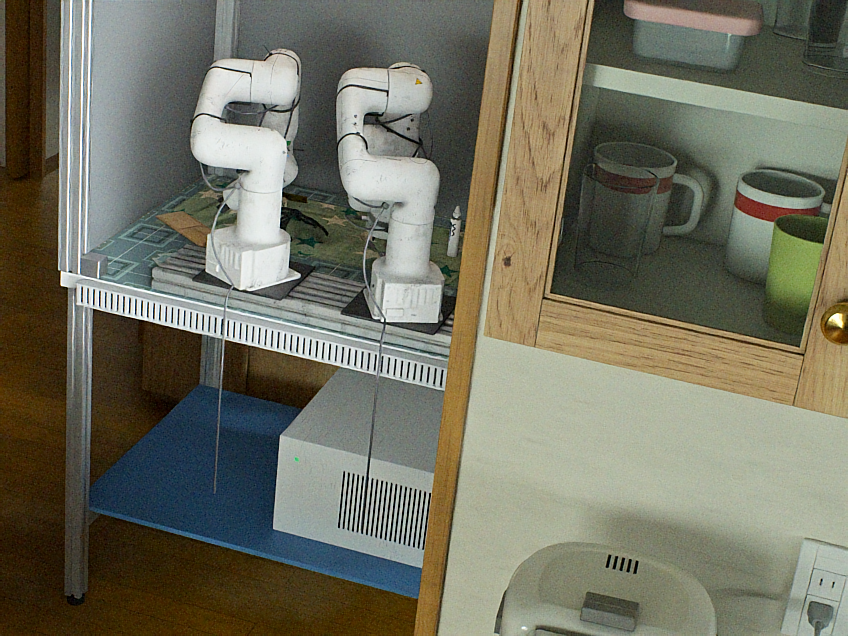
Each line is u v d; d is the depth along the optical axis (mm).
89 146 2807
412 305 2713
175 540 3468
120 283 2864
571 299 1241
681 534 1645
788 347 1199
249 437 3473
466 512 1719
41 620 3141
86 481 3098
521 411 1651
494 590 1745
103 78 2889
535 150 1200
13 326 4399
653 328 1224
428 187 2668
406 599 3351
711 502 1620
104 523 3501
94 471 3708
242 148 2725
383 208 2681
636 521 1656
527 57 1175
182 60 3217
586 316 1238
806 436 1560
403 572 3035
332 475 3037
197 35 3264
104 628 3140
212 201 3318
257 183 2750
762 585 1637
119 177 3048
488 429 1671
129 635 3127
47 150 5574
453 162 3336
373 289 2741
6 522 3462
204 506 3182
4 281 4682
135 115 3057
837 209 1148
